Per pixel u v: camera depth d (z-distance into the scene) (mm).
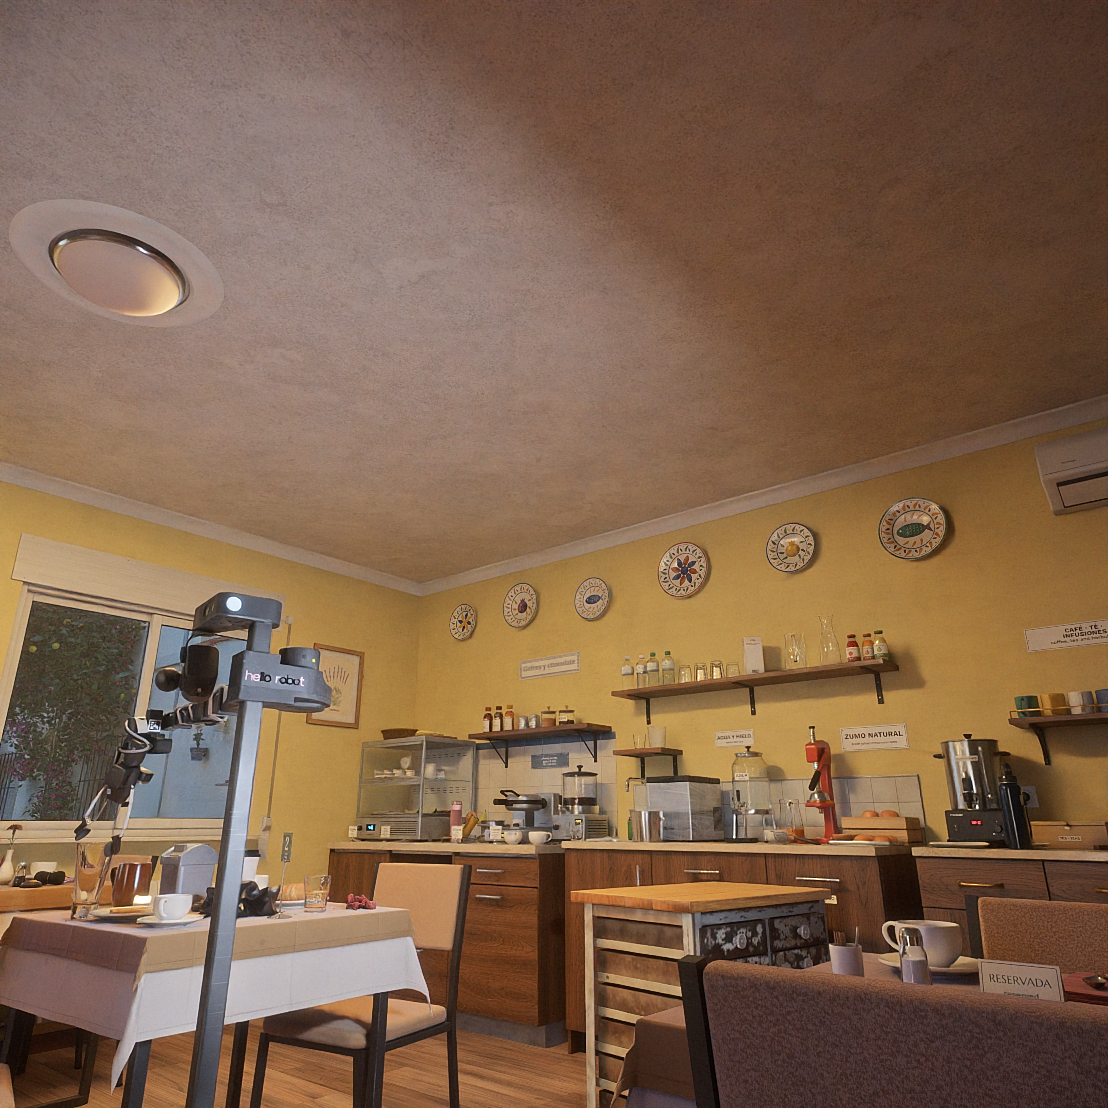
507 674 5279
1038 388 3324
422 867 2656
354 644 5492
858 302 2778
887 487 3939
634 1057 933
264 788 4772
